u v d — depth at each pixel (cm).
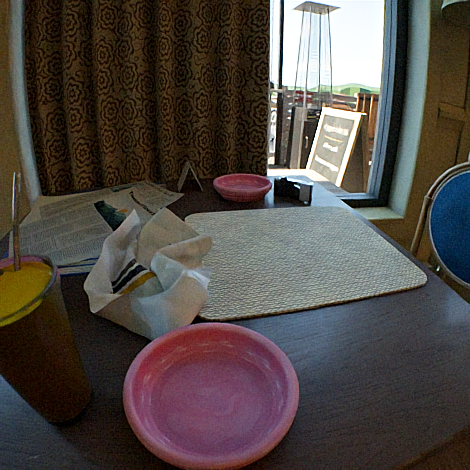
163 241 35.6
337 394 20.8
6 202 67.7
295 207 55.4
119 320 25.5
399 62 81.4
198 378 21.4
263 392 20.3
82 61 61.0
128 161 78.6
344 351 24.9
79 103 64.6
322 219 50.6
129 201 56.9
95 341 25.1
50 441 15.5
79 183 72.7
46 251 39.0
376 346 25.1
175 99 74.2
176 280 26.4
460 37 69.0
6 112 56.6
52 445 15.3
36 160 69.6
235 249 40.7
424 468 65.2
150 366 21.0
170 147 76.9
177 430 17.2
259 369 22.1
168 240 35.9
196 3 59.3
